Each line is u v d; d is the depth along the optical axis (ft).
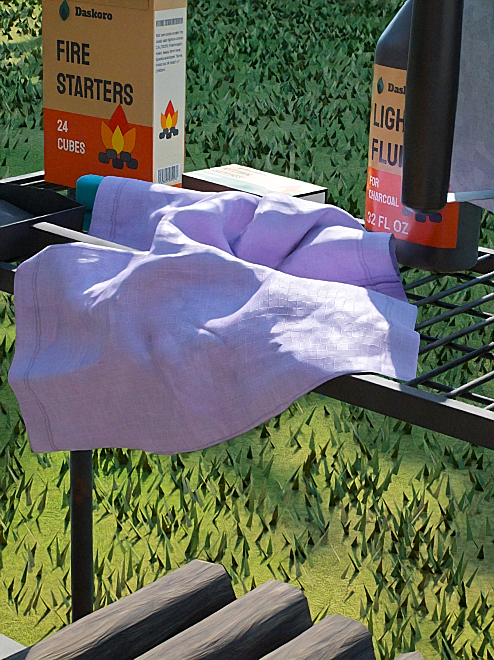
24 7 28.215
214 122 18.338
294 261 3.678
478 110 3.093
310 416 9.245
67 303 3.593
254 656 4.728
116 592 7.130
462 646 6.679
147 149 4.407
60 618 6.850
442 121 2.892
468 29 3.092
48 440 3.698
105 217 4.010
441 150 2.913
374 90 3.861
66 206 4.070
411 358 3.212
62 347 3.650
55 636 4.617
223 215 3.650
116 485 8.272
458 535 7.748
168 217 3.585
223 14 28.419
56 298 3.652
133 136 4.427
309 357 3.190
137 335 3.455
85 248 3.652
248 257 3.696
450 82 2.872
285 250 3.711
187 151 16.396
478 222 3.856
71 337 3.622
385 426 9.037
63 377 3.565
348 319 3.264
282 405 3.217
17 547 7.524
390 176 3.863
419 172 2.928
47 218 3.922
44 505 8.015
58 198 4.082
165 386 3.432
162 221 3.573
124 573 7.231
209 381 3.348
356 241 3.599
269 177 4.321
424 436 8.992
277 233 3.682
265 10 28.745
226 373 3.317
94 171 4.557
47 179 4.685
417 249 3.855
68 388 3.574
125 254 3.659
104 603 6.980
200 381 3.349
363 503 8.190
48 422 3.693
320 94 20.005
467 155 3.150
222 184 4.220
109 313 3.462
